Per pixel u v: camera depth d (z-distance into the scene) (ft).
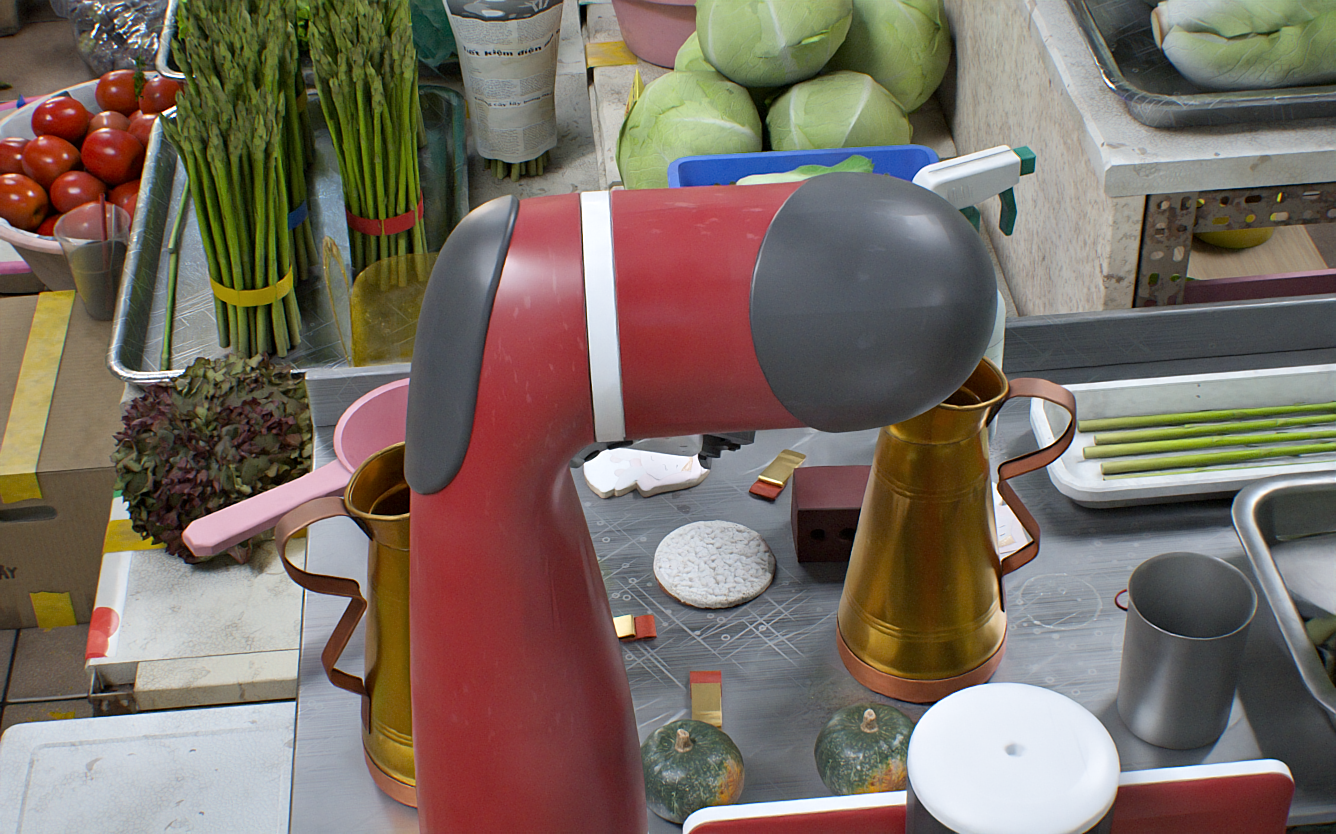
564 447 2.856
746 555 5.195
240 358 6.989
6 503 8.424
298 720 4.850
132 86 10.209
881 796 2.887
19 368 8.887
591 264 2.779
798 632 5.028
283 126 7.861
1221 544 5.225
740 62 7.137
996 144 7.107
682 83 7.231
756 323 2.765
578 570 3.008
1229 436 5.535
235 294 7.614
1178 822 2.915
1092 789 2.668
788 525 5.327
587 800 3.101
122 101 10.202
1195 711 4.615
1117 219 5.755
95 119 9.911
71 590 8.746
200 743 6.027
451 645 2.979
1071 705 2.782
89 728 6.070
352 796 4.665
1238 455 5.430
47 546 8.582
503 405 2.807
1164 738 4.680
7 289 10.694
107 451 8.439
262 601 6.806
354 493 4.288
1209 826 2.925
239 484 6.776
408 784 4.579
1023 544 5.199
